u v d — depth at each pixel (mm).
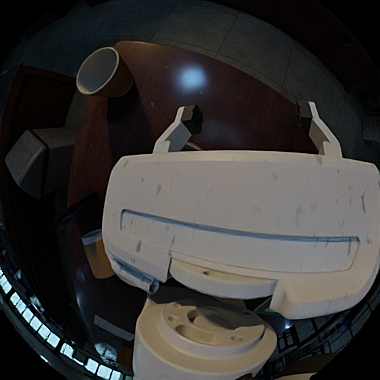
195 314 83
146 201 96
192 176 87
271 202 65
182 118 117
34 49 822
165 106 319
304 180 60
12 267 896
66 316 1988
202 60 284
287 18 535
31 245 1025
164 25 916
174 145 126
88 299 552
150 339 50
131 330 598
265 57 941
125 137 342
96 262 339
